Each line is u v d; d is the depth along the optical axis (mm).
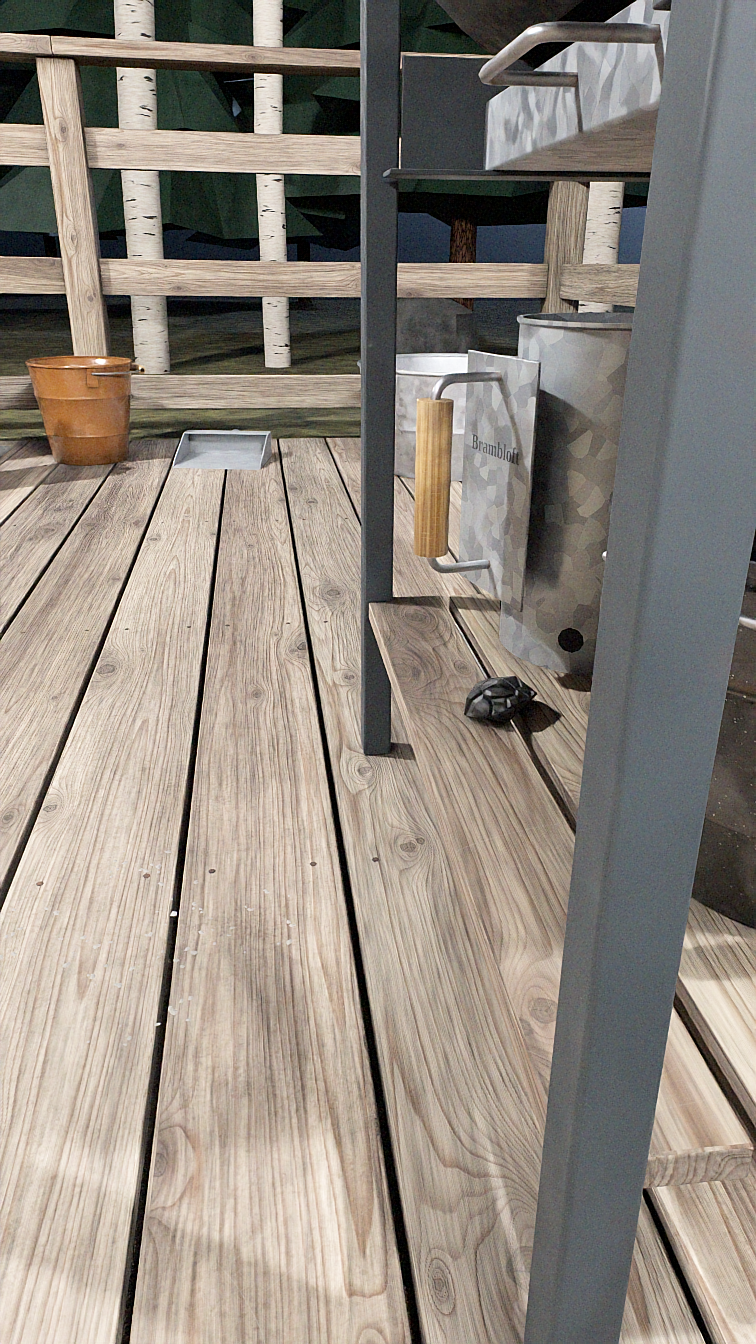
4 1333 470
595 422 697
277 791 941
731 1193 542
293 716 1097
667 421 229
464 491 797
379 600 941
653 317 232
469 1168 553
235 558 1682
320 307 11214
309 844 856
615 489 261
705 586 248
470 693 690
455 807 586
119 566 1629
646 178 776
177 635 1332
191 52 2315
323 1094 601
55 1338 468
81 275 2497
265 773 974
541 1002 432
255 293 2595
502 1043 641
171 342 6224
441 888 797
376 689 981
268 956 718
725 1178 369
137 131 2410
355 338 6743
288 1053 631
